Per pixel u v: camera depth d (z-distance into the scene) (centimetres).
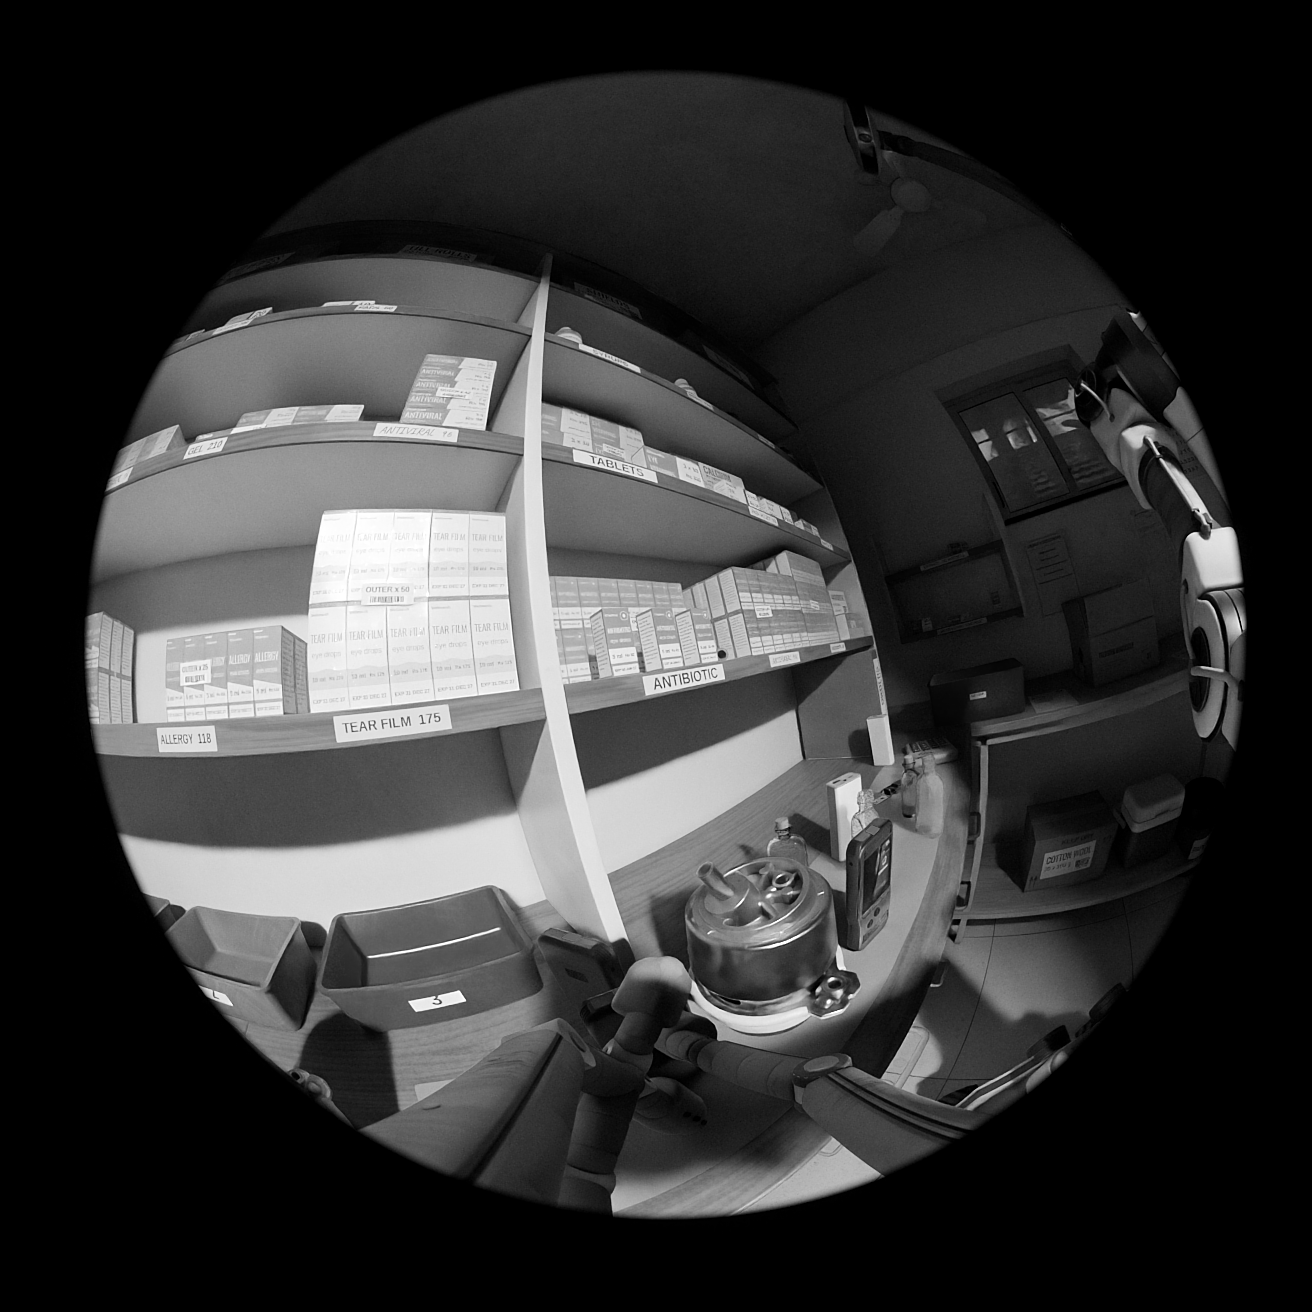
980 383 71.0
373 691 17.0
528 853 36.1
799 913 13.3
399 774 28.8
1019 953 27.9
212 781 9.9
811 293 102.6
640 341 52.5
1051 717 43.5
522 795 33.1
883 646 124.8
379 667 17.5
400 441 18.6
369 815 24.8
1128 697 23.3
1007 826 74.8
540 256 35.8
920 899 19.7
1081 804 40.6
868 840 18.8
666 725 55.4
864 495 123.4
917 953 13.6
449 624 21.5
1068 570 58.3
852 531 130.6
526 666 26.3
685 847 47.4
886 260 64.6
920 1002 8.6
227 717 8.5
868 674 66.4
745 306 117.0
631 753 49.9
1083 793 47.8
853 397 115.7
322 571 15.3
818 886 15.8
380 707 16.0
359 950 14.4
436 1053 6.7
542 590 25.3
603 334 48.8
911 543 110.8
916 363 85.6
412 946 19.2
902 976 12.0
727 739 64.0
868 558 126.5
